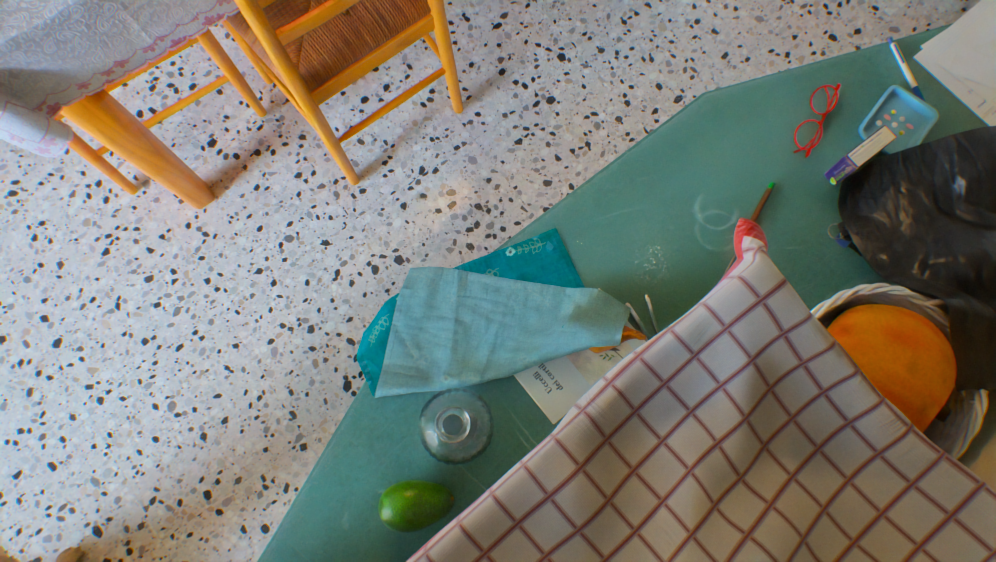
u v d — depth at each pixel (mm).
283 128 1844
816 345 538
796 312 530
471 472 952
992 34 1125
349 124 1847
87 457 1625
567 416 558
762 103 1098
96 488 1606
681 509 523
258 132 1841
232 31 1633
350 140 1835
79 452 1628
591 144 1830
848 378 545
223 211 1784
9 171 1814
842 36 1914
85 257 1752
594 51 1903
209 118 1853
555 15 1933
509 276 1022
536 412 973
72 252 1756
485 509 521
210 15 1235
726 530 519
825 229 1042
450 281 1020
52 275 1740
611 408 542
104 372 1676
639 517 533
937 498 524
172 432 1639
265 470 1616
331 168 1814
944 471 522
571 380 965
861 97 1100
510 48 1906
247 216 1780
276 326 1705
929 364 789
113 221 1777
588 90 1872
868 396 541
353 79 1465
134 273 1741
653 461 546
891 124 1080
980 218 967
